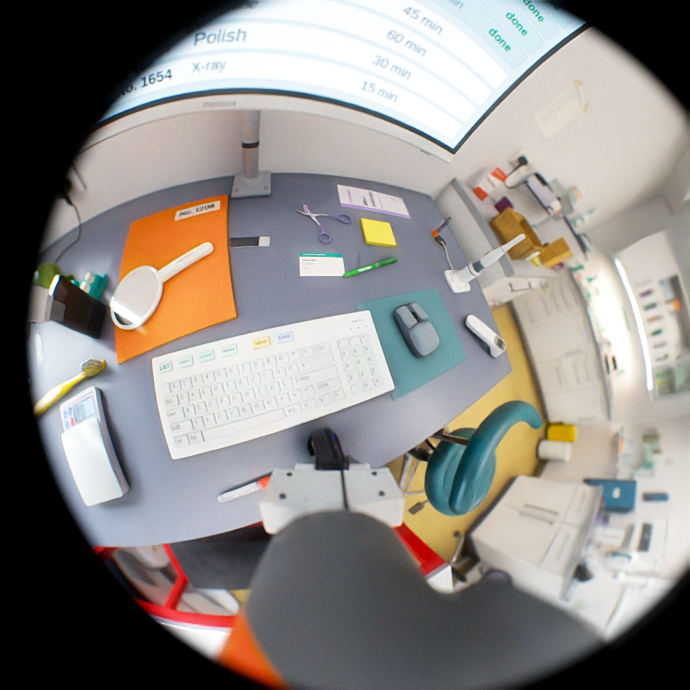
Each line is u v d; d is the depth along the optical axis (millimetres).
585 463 1309
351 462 201
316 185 363
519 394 1813
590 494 737
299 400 239
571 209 727
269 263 273
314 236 328
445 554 925
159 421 132
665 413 868
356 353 296
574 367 1574
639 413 1183
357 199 412
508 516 996
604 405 1300
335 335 290
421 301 410
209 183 226
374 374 301
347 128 278
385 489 148
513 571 633
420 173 486
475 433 406
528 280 721
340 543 61
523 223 562
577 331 1488
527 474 1603
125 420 95
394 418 312
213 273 215
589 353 1411
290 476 143
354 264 356
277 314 263
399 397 325
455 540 1000
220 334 212
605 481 888
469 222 553
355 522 81
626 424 1310
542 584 422
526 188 586
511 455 1524
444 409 367
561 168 488
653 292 851
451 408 376
